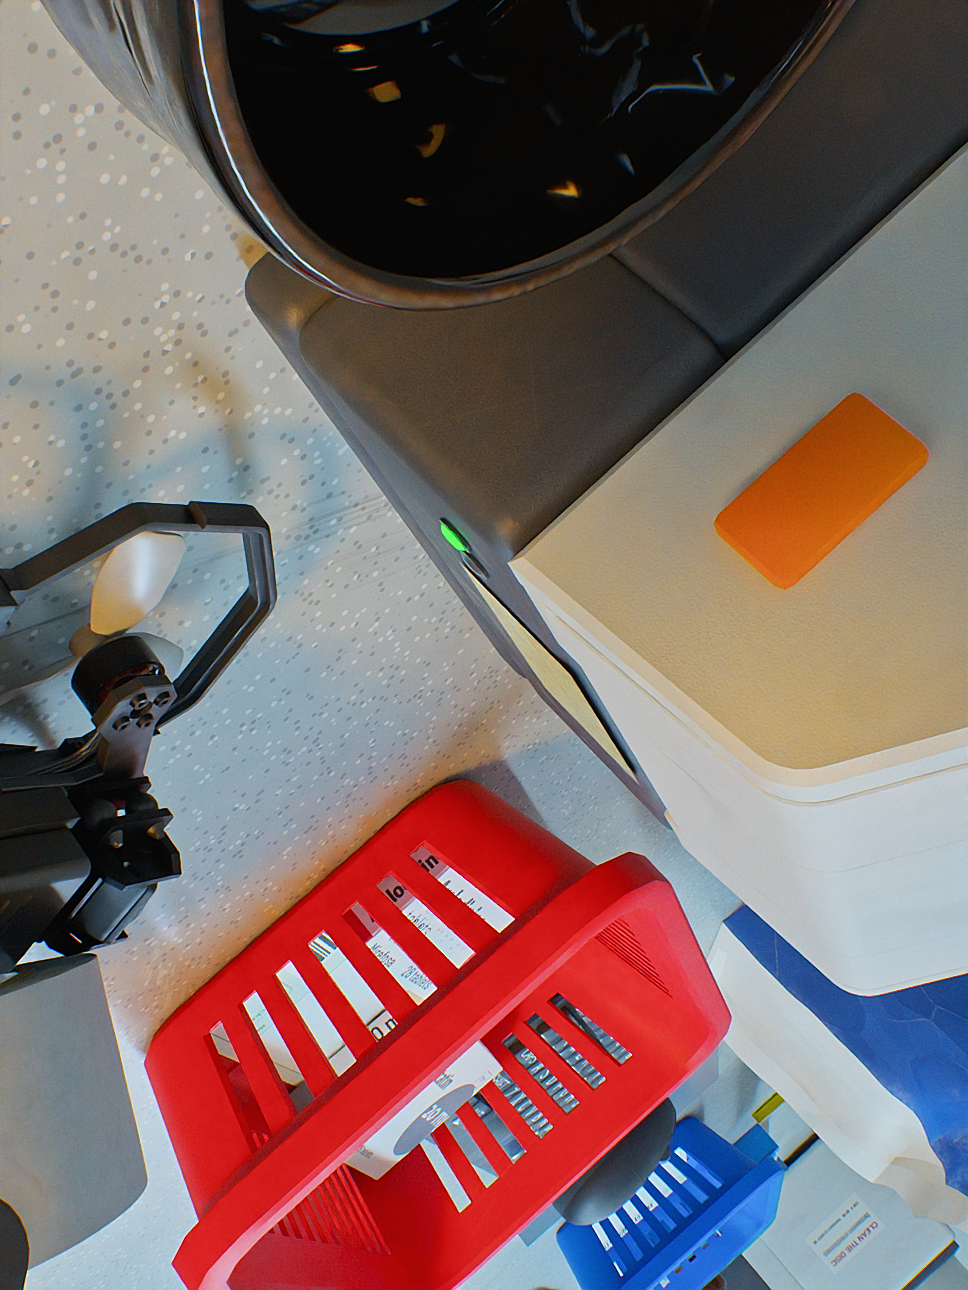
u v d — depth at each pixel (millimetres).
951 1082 819
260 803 436
